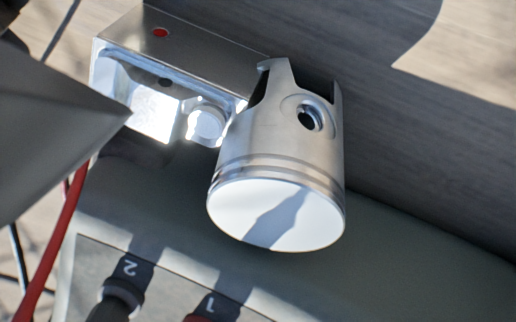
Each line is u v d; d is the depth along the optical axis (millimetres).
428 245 146
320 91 148
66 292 148
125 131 149
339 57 139
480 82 129
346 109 149
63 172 53
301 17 135
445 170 150
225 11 142
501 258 162
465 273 142
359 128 151
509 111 132
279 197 105
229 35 147
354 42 134
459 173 149
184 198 137
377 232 144
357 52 136
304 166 104
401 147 150
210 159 152
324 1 130
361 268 132
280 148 107
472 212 156
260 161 104
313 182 102
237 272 124
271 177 100
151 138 149
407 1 123
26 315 89
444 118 139
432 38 126
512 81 126
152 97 119
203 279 125
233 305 126
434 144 146
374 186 163
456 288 137
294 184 100
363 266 133
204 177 145
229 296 125
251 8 139
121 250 129
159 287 132
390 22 128
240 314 127
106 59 123
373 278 131
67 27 166
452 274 140
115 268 134
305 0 132
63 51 174
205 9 144
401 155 152
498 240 158
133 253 128
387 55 133
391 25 128
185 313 135
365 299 125
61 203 232
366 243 140
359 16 129
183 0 145
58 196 229
